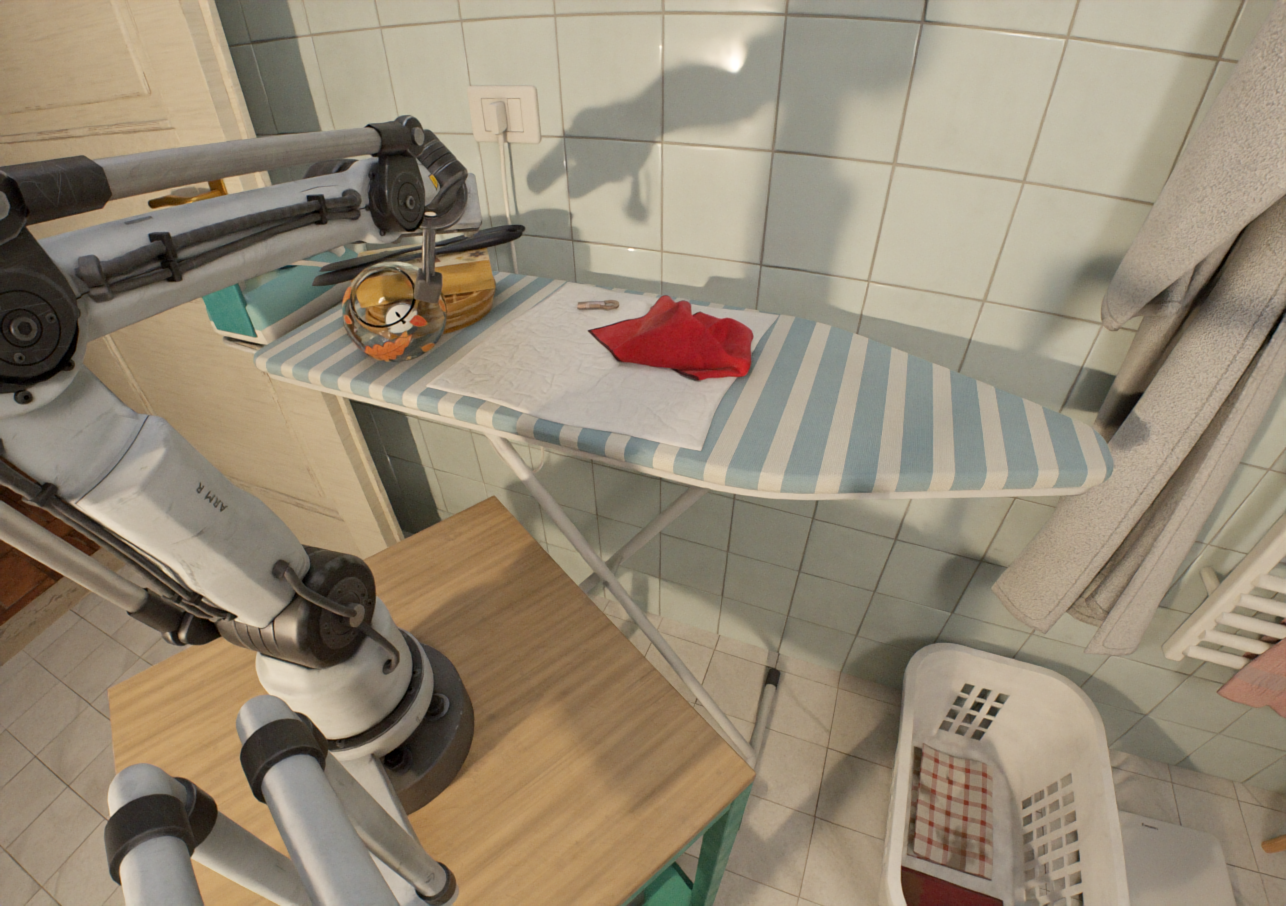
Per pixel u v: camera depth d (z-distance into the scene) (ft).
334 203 1.048
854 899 3.127
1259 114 1.374
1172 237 1.679
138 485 0.769
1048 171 1.985
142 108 2.573
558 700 1.782
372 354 2.086
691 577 4.244
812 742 3.885
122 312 0.721
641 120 2.423
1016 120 1.928
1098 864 2.559
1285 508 2.336
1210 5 1.509
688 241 2.693
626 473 3.820
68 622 4.501
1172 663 3.105
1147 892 2.970
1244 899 2.940
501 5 2.307
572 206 2.793
